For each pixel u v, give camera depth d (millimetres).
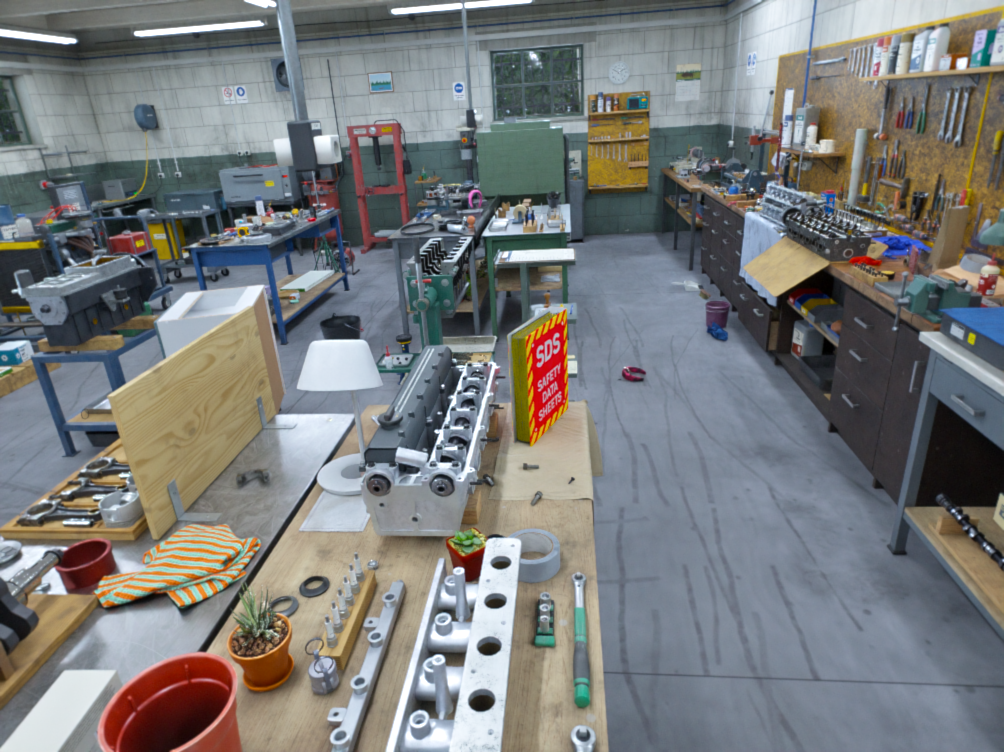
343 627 1106
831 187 4768
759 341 4465
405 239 4897
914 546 2577
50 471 3608
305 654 1100
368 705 997
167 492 1518
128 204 9509
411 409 1462
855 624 2224
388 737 944
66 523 1514
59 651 1183
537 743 920
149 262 9170
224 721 820
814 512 2823
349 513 1480
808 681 2023
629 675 2086
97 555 1426
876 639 2159
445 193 6243
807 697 1970
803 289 4118
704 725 1905
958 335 2110
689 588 2437
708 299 5840
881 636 2169
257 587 1267
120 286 3762
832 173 4746
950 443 2532
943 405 2475
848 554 2557
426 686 958
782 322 4233
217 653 1115
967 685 1974
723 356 4557
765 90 6363
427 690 955
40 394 4703
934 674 2018
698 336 4964
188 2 8000
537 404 1710
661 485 3094
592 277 6829
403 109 8606
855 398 3092
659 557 2612
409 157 8838
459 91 8446
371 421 1924
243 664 994
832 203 4350
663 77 8143
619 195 8750
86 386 4795
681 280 6496
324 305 6467
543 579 1230
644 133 8400
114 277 3697
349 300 6584
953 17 3234
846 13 4510
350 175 9014
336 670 1064
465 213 5804
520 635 1110
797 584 2421
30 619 1141
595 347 4883
